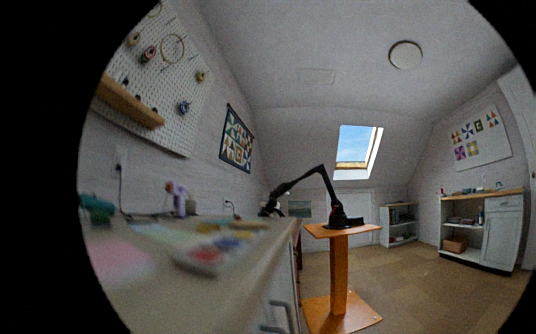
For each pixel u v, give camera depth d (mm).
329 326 663
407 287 959
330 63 963
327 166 2291
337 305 795
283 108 1618
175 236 156
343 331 595
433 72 792
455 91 897
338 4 389
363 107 1625
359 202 2622
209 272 81
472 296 359
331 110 1676
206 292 60
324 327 656
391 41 628
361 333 551
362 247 2459
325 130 1867
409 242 2219
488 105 602
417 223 2279
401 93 1250
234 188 1201
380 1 295
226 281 82
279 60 898
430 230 1926
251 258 138
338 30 618
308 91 1347
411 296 803
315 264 1880
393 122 1788
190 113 528
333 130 1872
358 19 496
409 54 655
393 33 545
